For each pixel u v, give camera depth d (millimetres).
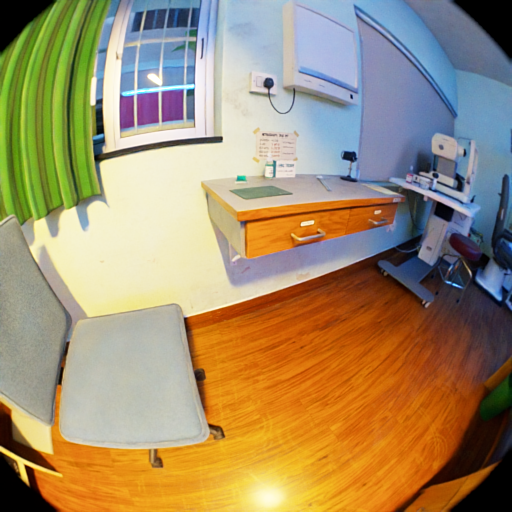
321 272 1351
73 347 421
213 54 551
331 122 816
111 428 259
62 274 614
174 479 378
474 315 962
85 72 292
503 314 828
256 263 1055
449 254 1232
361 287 1405
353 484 333
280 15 422
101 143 570
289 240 548
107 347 452
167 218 744
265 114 689
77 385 316
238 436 593
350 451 482
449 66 855
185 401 366
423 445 369
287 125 749
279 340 1039
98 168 529
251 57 529
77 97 327
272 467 467
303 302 1291
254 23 430
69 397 278
